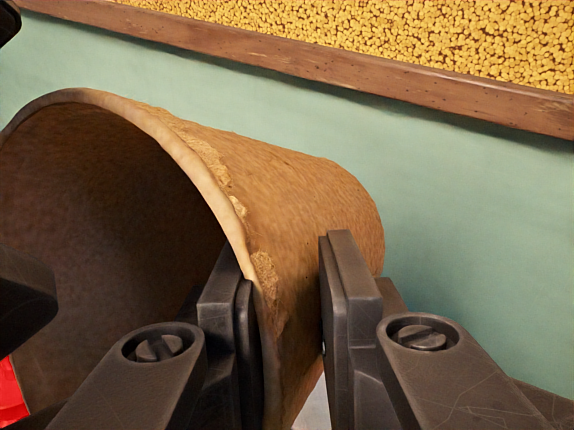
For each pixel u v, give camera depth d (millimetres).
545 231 330
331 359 75
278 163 117
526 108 275
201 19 385
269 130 422
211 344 66
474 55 285
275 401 79
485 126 315
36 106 104
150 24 405
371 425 61
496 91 279
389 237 409
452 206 360
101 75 515
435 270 400
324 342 91
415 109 336
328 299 76
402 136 353
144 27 411
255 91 408
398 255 414
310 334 97
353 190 155
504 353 405
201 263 188
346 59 321
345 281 71
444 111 304
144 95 493
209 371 62
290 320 87
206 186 79
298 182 118
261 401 85
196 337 60
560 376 385
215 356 66
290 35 347
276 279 82
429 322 64
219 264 81
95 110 102
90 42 497
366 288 68
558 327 363
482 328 404
